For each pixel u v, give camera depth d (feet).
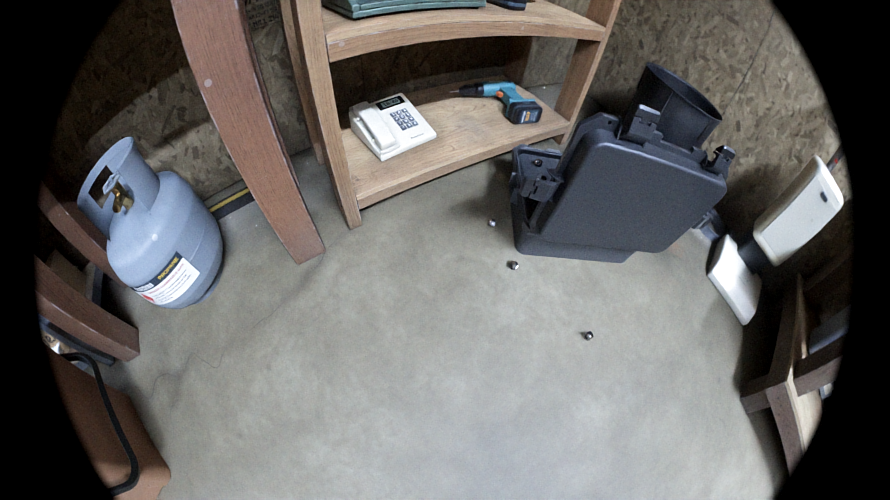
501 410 1.865
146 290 1.337
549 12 1.900
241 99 1.061
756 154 2.169
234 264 2.268
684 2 1.930
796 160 1.548
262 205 1.642
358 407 1.802
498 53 3.381
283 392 1.778
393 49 2.641
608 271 2.539
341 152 1.840
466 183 2.958
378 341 2.070
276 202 1.701
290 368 1.881
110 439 0.698
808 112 1.065
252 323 2.016
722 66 2.041
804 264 1.768
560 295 2.375
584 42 2.355
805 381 0.912
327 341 2.028
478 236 2.625
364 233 2.550
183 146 1.970
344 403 1.804
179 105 1.656
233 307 2.060
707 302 2.426
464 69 3.361
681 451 1.594
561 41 3.666
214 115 1.018
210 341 1.870
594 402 1.899
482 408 1.868
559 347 2.135
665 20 2.391
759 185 2.291
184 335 1.843
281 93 2.329
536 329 2.206
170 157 1.929
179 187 1.500
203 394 1.626
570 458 1.666
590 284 2.452
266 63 1.981
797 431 0.813
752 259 2.319
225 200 2.570
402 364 1.997
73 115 0.696
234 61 0.890
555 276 2.469
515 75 3.491
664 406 1.847
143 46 0.972
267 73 2.067
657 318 2.303
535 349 2.119
